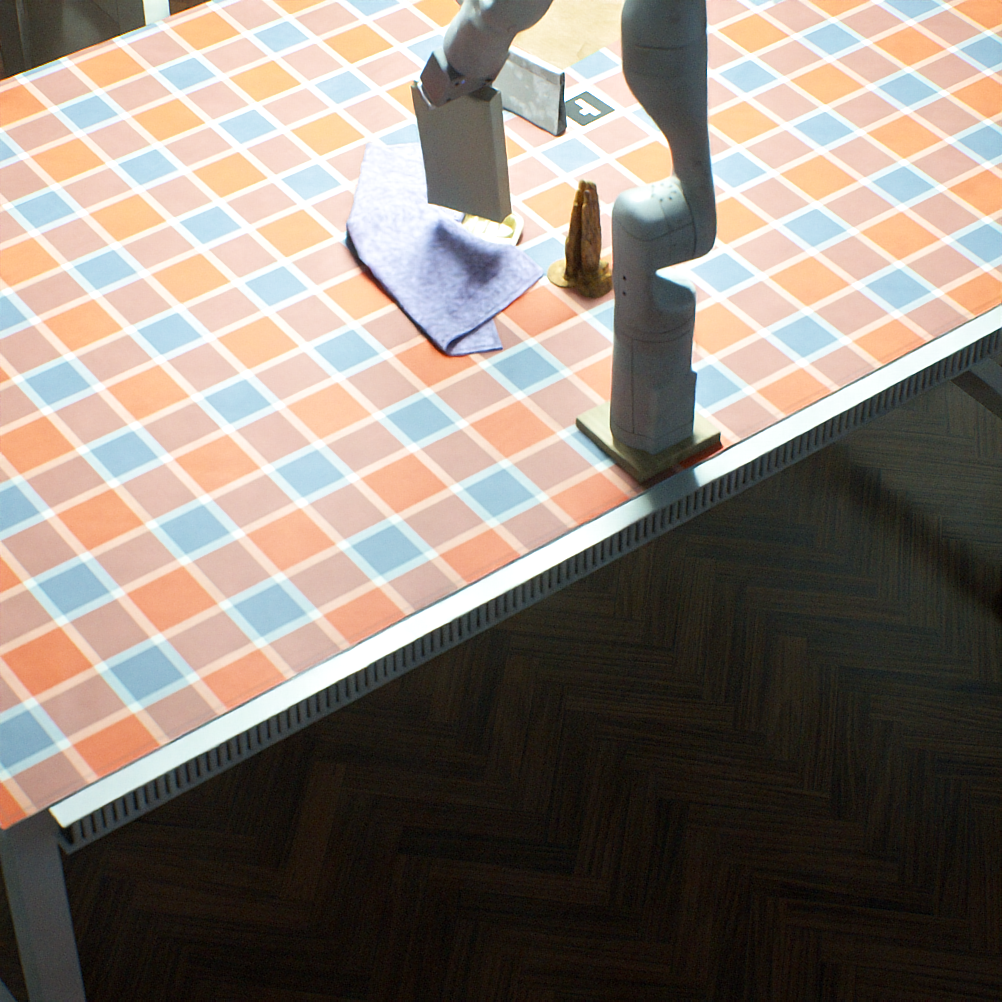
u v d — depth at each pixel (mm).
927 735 3725
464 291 3140
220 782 3656
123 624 2744
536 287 3171
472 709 3760
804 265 3205
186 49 3558
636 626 3885
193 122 3429
